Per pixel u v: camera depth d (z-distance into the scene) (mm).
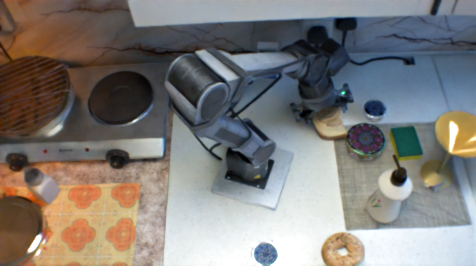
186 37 1207
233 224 1031
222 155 1124
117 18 1147
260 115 1178
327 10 710
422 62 1242
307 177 1081
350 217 1023
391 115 1158
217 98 702
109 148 1097
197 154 1129
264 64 775
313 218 1028
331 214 1030
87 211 1067
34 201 1074
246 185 1061
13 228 1029
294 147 1125
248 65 747
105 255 1009
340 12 713
